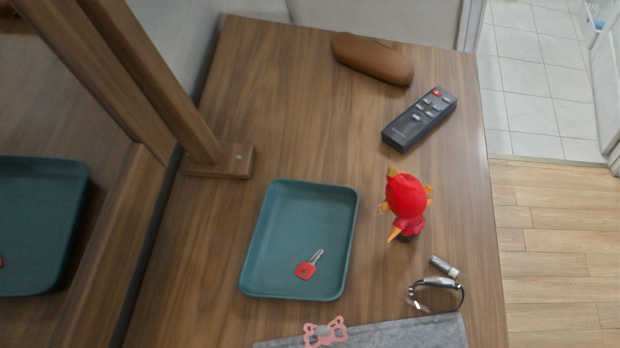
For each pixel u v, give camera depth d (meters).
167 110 0.412
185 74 0.553
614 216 1.809
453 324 0.497
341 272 0.487
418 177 0.590
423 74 0.691
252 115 0.565
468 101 0.689
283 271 0.473
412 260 0.527
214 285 0.451
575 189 1.825
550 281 1.566
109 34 0.331
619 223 1.798
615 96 1.879
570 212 1.753
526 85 2.068
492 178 1.728
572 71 2.224
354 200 0.534
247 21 0.643
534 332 1.450
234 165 0.506
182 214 0.477
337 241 0.508
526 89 2.054
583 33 2.396
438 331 0.488
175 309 0.430
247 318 0.444
